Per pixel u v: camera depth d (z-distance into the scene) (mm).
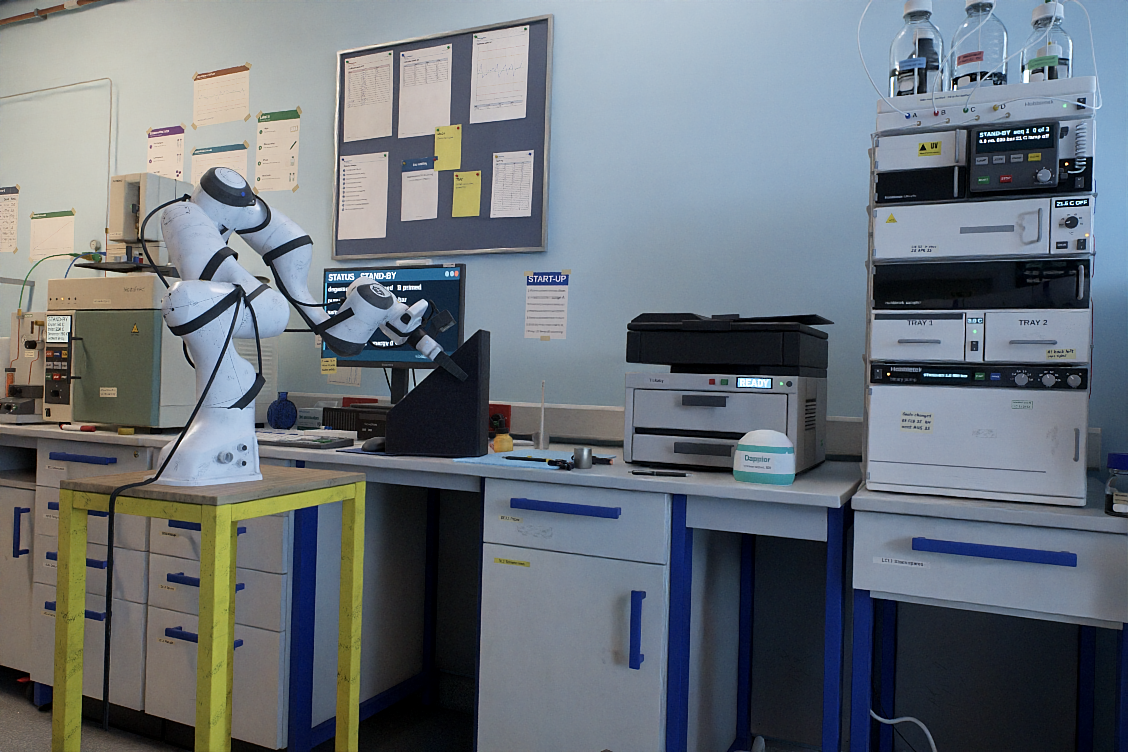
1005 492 1575
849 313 2329
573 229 2691
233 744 2403
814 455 2054
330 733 2377
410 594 2752
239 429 1687
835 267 2346
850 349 2326
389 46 2994
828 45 2364
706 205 2506
